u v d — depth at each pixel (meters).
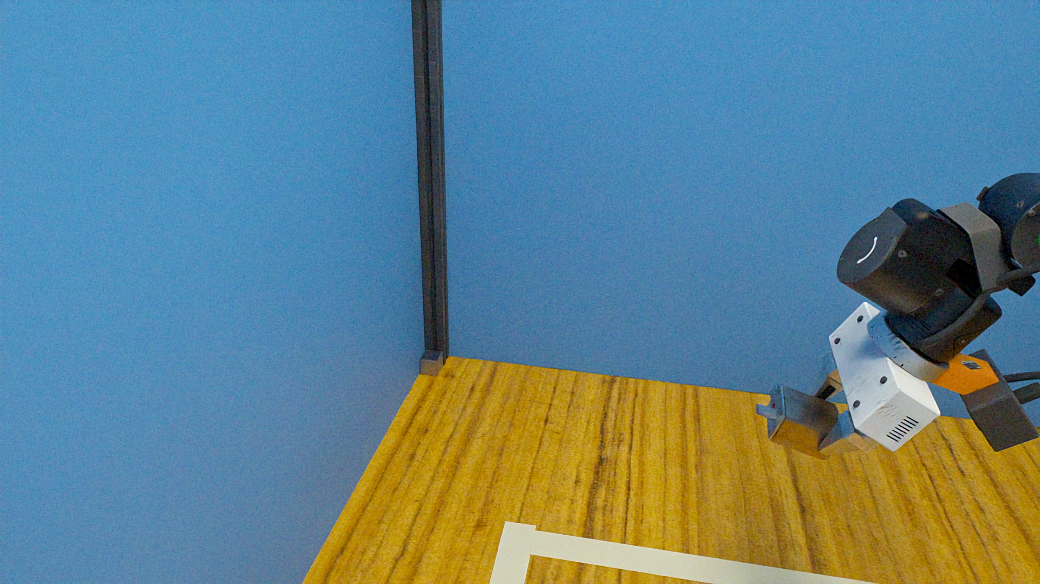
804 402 0.600
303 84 0.609
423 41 0.876
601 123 0.906
